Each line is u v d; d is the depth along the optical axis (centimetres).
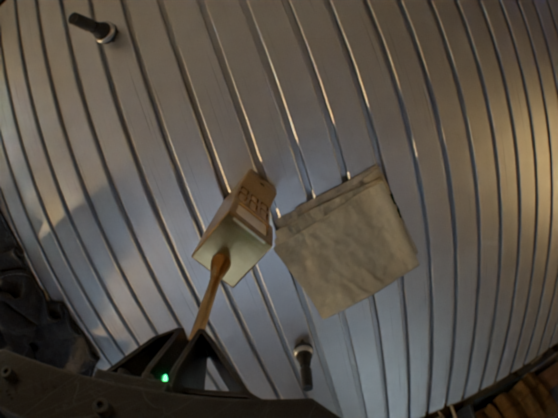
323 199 35.7
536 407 96.3
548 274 39.0
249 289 40.1
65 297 42.4
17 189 37.1
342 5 28.6
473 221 36.3
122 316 43.7
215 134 34.0
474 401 132.4
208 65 31.5
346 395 46.9
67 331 42.6
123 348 44.8
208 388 46.8
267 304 42.1
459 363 45.0
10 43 29.2
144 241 38.4
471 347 44.9
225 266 20.5
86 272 40.4
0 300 36.4
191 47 30.8
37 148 34.6
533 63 28.2
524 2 25.0
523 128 31.6
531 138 32.6
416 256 38.1
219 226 20.8
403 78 31.1
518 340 44.8
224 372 11.0
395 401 47.9
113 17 29.2
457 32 28.4
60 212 37.5
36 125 33.7
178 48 31.9
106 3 28.5
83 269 40.2
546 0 24.2
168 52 31.0
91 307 42.7
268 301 42.0
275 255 38.4
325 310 39.0
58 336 43.5
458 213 36.0
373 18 29.3
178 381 9.2
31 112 32.9
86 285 41.1
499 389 129.7
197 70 31.7
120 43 30.4
